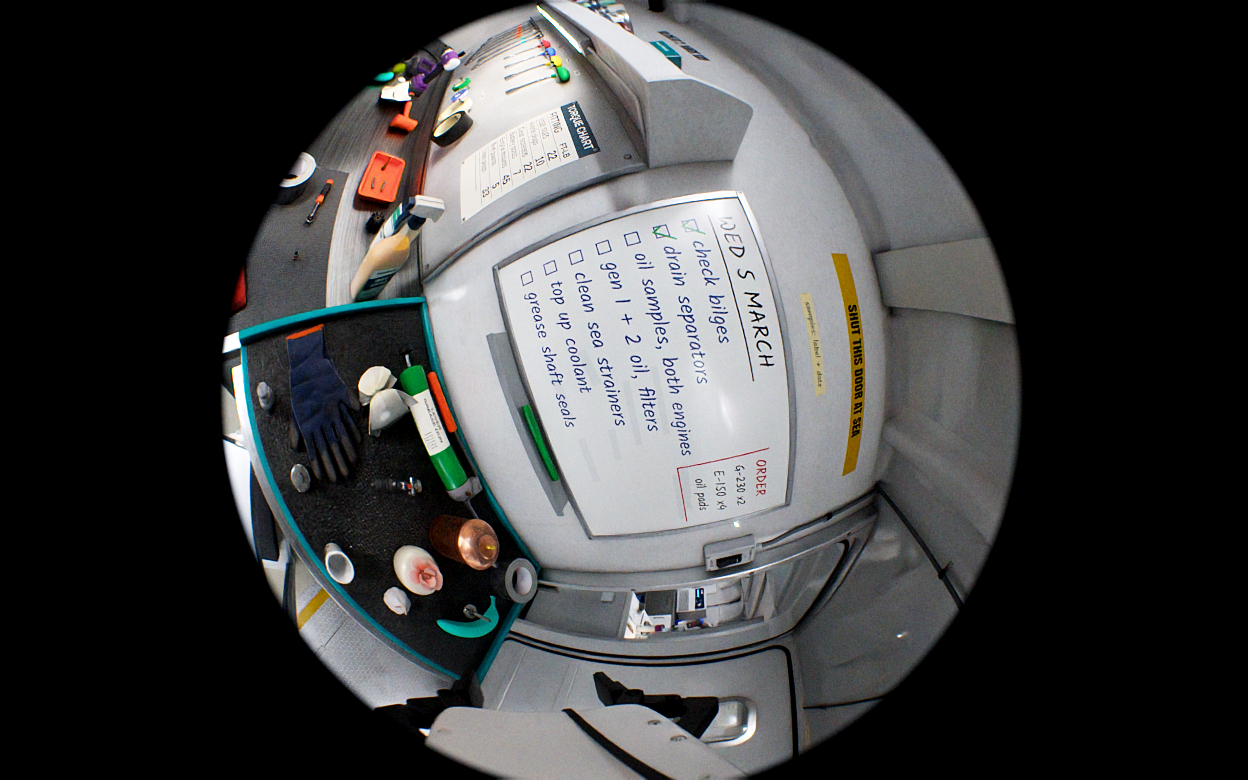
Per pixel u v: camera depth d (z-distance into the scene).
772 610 1.032
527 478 0.472
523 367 0.391
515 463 0.466
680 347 0.345
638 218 0.299
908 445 0.214
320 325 0.137
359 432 0.219
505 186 0.291
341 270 0.191
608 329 0.354
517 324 0.374
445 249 0.360
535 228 0.331
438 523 0.319
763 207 0.261
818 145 0.161
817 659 0.277
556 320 0.363
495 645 0.277
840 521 0.382
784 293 0.300
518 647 0.893
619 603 1.367
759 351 0.326
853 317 0.276
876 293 0.246
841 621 0.287
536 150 0.261
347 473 0.169
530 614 1.302
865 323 0.272
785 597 0.910
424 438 0.343
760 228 0.276
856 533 0.337
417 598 0.201
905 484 0.227
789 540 0.422
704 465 0.390
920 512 0.152
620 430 0.396
